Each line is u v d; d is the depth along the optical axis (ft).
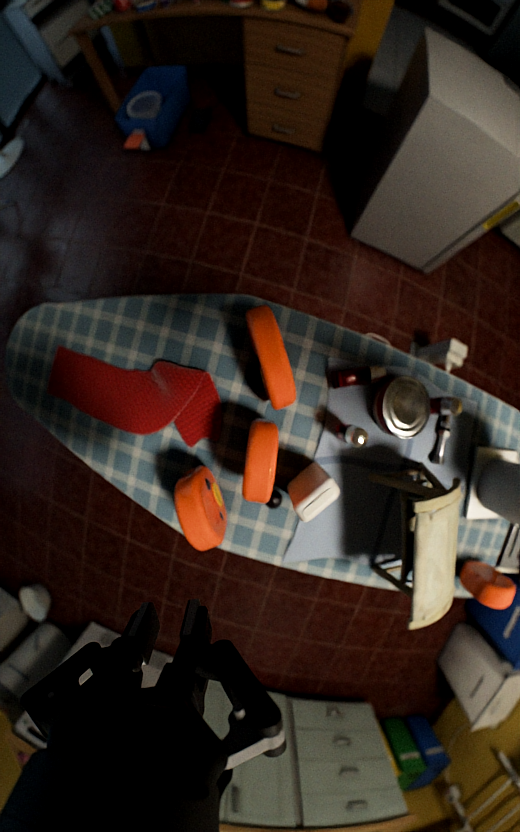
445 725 4.083
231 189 4.224
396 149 2.286
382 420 1.383
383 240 3.900
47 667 3.624
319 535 1.513
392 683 4.597
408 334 4.289
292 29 1.896
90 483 4.482
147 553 4.515
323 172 4.184
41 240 4.298
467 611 4.358
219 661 0.395
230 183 4.219
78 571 4.565
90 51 2.204
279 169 4.192
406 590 1.224
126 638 0.453
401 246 3.834
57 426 1.516
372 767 2.813
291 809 2.118
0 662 3.511
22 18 1.601
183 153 4.195
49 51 2.738
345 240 4.237
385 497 1.503
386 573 1.396
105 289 4.331
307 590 4.500
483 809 1.640
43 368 1.502
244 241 4.267
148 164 4.212
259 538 1.524
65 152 4.197
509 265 4.169
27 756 1.651
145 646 0.485
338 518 1.511
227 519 1.522
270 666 4.589
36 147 4.185
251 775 2.622
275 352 1.181
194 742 0.253
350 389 1.480
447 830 1.842
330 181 4.188
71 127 4.161
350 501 1.506
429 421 1.478
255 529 1.522
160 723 0.259
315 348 1.475
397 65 3.951
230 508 1.519
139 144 3.705
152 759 0.223
